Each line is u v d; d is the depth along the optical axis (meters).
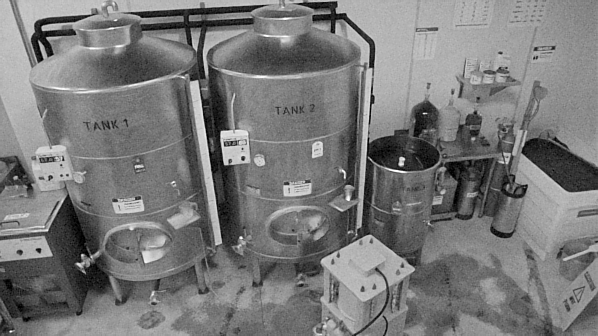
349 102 2.941
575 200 3.554
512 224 4.109
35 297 3.353
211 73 2.884
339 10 3.678
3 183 3.629
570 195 3.520
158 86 2.621
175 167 2.929
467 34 3.968
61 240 3.151
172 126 2.798
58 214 3.144
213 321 3.412
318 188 3.088
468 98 4.320
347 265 2.754
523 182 4.081
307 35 2.871
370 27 3.796
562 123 4.589
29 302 3.370
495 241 4.157
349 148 3.157
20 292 3.241
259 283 3.731
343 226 3.491
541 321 3.345
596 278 3.085
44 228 2.965
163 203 2.980
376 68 4.003
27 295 3.216
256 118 2.774
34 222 2.998
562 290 3.609
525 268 3.840
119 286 3.506
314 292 3.655
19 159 3.912
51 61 2.731
